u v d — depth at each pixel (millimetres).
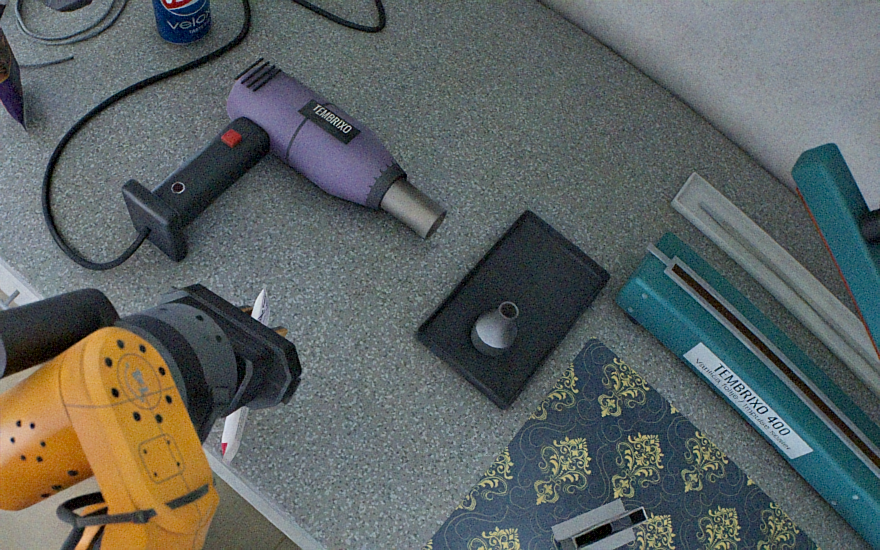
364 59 748
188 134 716
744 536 623
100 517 331
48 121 721
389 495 628
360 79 740
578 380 657
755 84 669
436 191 705
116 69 739
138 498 328
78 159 708
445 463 636
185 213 638
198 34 732
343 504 625
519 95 741
